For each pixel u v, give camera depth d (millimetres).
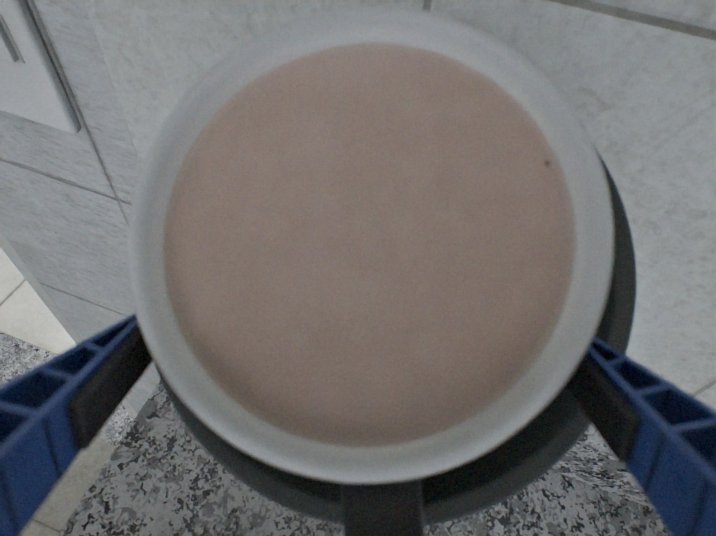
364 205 93
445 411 86
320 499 122
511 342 86
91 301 531
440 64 96
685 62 162
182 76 241
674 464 68
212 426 85
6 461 62
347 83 98
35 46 261
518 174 91
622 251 122
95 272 470
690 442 72
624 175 200
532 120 92
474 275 89
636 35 161
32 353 1333
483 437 79
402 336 89
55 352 1340
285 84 99
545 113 88
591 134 192
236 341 92
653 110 177
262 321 92
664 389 82
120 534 336
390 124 95
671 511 68
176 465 366
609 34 164
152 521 342
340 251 92
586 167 84
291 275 93
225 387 91
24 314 1402
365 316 90
